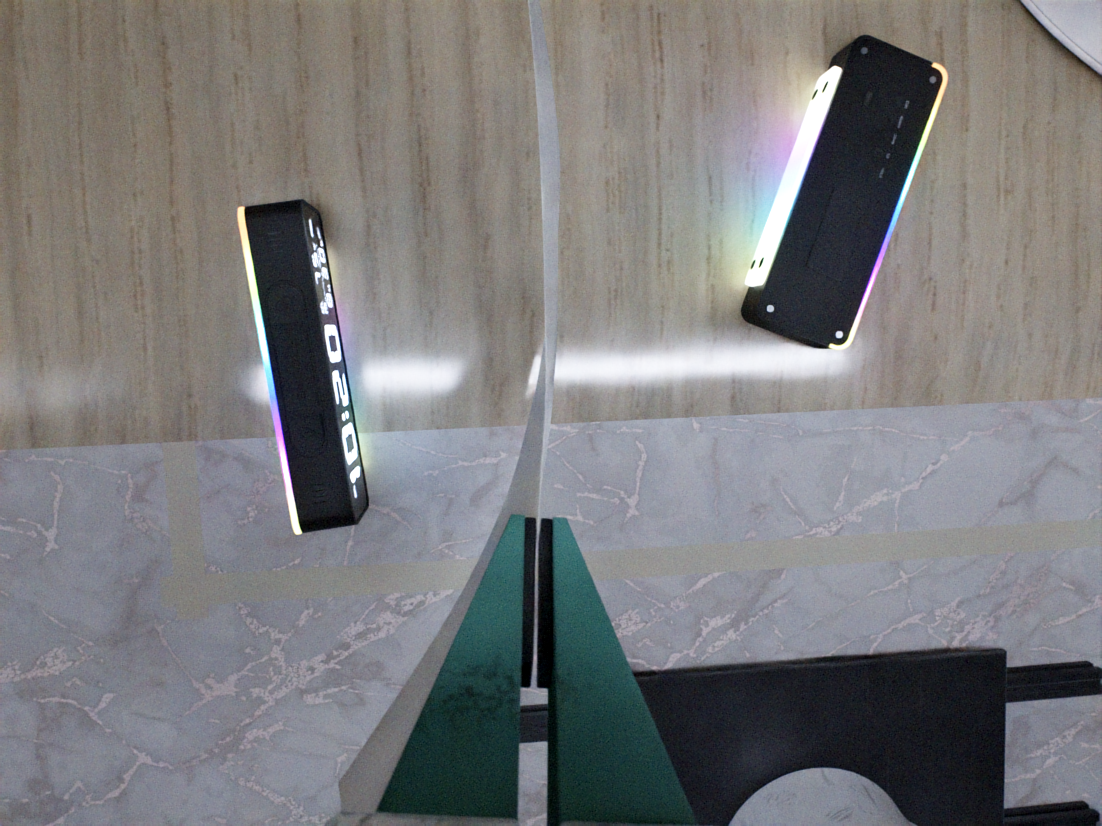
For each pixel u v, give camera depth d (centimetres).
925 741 64.0
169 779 62.0
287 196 59.0
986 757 64.6
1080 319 64.7
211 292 59.1
